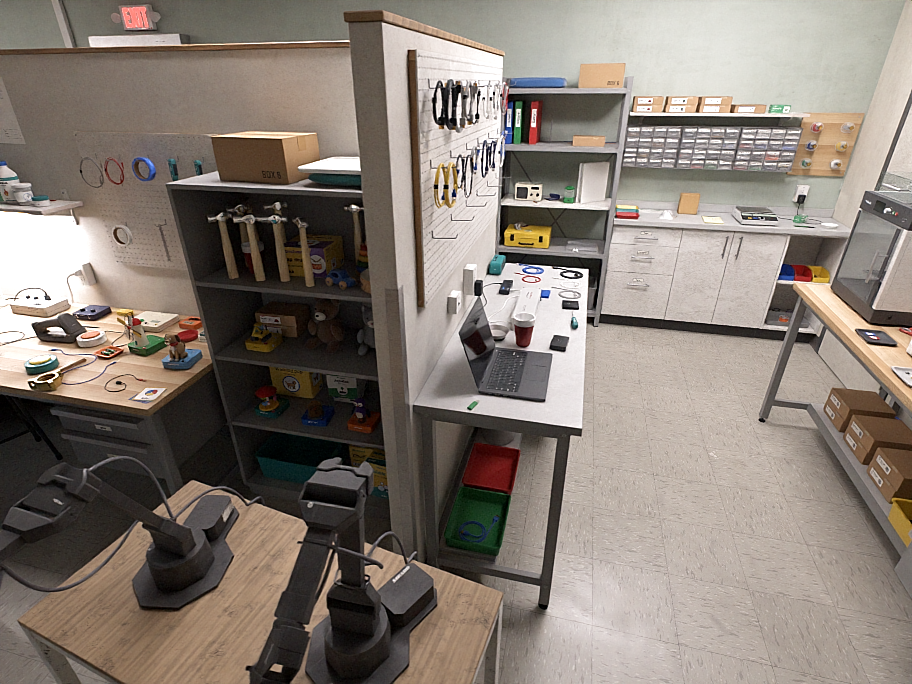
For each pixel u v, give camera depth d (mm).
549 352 1904
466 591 1141
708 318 3946
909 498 2141
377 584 1158
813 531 2267
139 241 2395
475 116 1778
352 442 2133
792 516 2346
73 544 2220
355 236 2045
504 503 2169
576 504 2418
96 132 2184
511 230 4099
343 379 2306
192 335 2354
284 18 4101
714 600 1967
